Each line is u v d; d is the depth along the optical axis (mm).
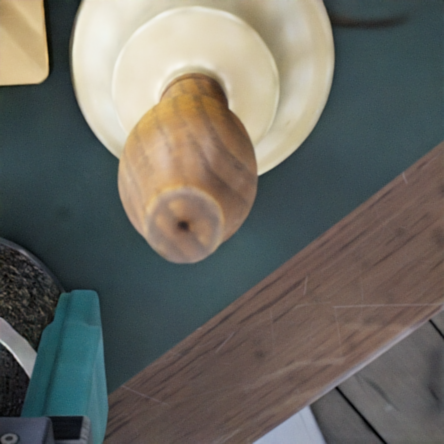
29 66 295
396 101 297
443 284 316
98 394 258
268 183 310
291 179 309
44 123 311
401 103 297
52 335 265
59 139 313
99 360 260
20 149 315
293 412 339
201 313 328
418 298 319
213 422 343
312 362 331
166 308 329
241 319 328
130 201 162
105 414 269
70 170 316
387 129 300
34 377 247
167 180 151
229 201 154
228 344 332
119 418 346
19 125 313
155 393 341
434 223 309
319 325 326
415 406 1161
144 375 339
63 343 259
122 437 349
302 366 332
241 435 343
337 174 307
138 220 158
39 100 309
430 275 315
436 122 298
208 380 337
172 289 326
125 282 327
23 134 313
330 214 312
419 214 309
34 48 293
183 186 148
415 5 286
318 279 320
